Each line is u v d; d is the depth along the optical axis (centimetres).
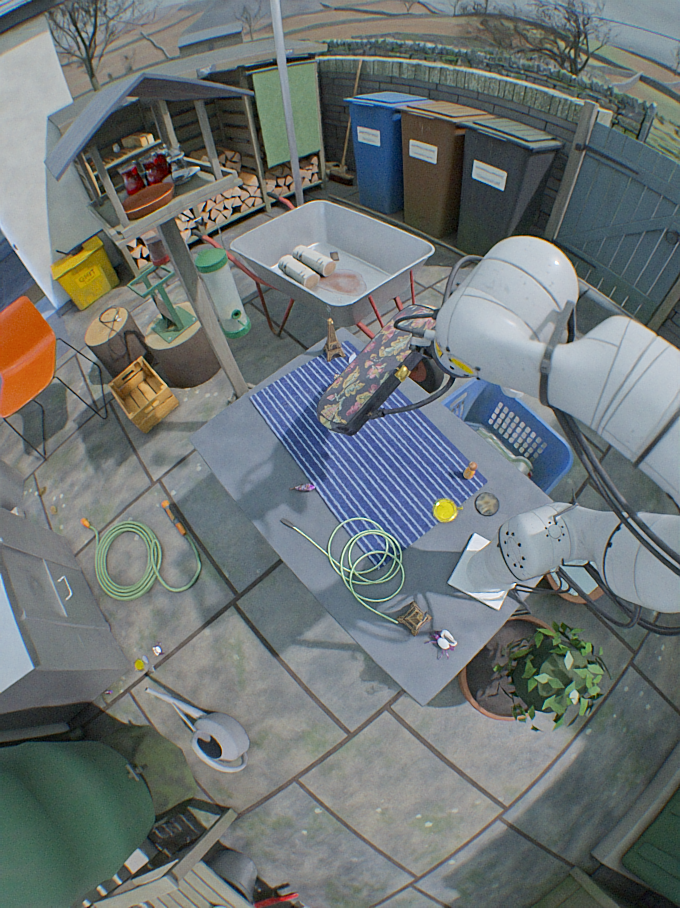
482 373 22.5
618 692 121.6
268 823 101.9
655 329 201.9
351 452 88.5
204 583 147.8
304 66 175.9
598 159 150.9
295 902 81.5
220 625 140.2
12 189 138.5
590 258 209.2
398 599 74.3
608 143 138.7
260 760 115.4
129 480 169.1
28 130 114.0
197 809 102.2
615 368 15.9
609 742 111.5
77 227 206.0
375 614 73.0
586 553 42.7
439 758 116.0
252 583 148.5
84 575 146.9
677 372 14.1
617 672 125.7
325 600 74.3
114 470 171.7
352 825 102.7
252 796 107.5
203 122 51.5
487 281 19.9
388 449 88.7
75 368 206.3
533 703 75.4
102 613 139.5
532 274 18.9
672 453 14.6
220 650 135.6
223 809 103.6
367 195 266.0
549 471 155.2
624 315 220.7
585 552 43.0
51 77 93.5
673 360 14.4
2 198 136.6
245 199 256.5
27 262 190.2
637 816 85.1
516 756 113.9
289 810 105.4
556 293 19.2
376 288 137.0
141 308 228.1
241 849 94.4
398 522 81.0
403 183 232.0
